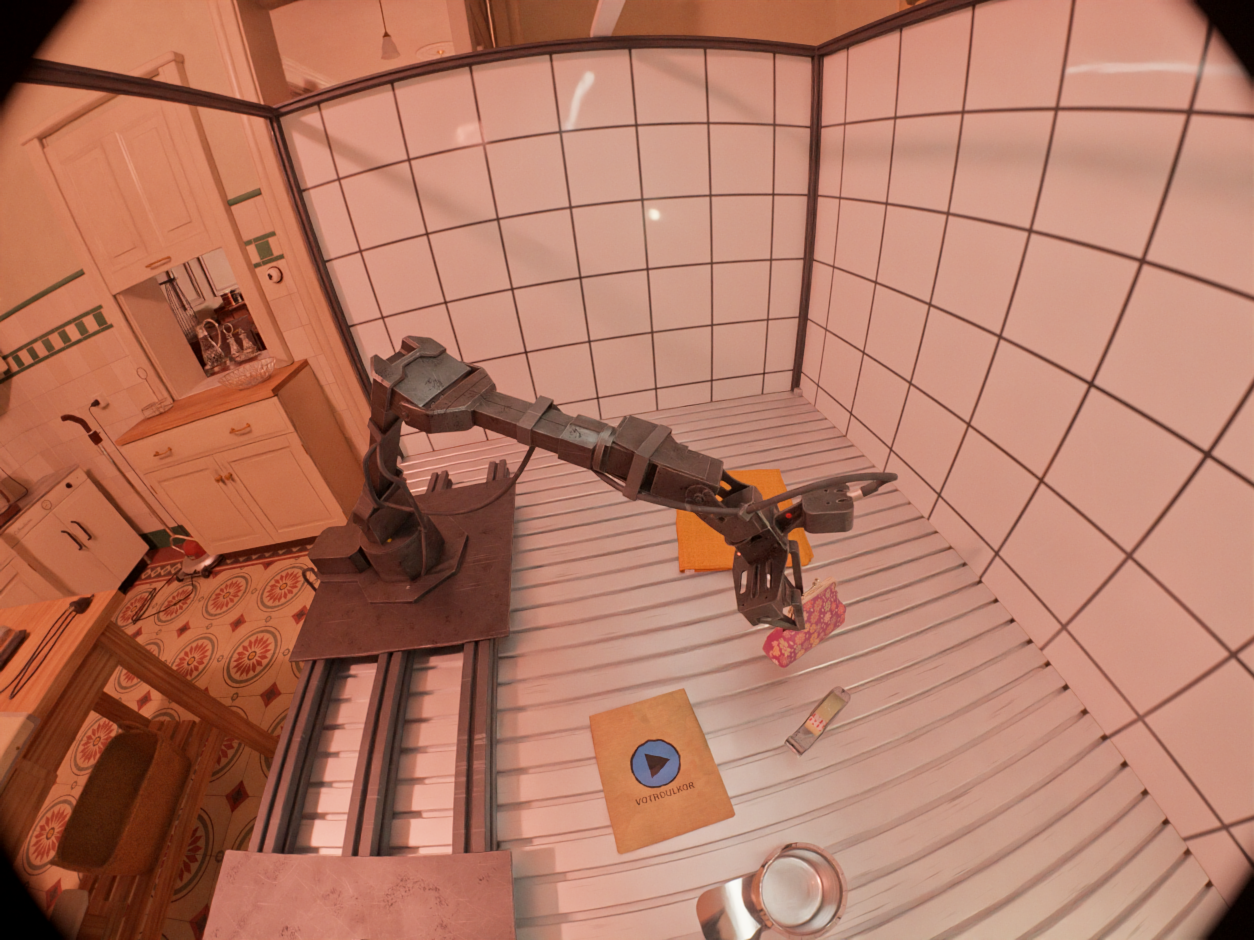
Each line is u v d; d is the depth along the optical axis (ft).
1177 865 0.736
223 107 1.350
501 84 2.016
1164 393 0.936
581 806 1.363
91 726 3.435
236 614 5.172
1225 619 0.768
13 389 3.868
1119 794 0.992
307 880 0.985
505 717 1.666
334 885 0.987
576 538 2.521
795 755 1.442
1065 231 1.150
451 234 2.513
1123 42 0.673
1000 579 1.814
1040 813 1.050
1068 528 1.401
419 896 0.994
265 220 4.122
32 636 1.769
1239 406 0.703
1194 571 0.879
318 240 2.301
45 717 1.404
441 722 1.645
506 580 2.103
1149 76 0.654
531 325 3.021
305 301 4.832
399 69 1.787
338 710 1.670
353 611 1.972
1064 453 1.384
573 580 2.304
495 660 1.851
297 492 5.490
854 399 2.931
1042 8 0.848
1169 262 0.818
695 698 1.688
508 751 1.544
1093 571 1.288
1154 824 0.861
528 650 1.936
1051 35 0.873
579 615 2.083
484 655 1.780
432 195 2.333
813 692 1.641
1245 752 0.645
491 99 2.059
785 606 1.296
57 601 2.065
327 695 1.697
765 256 3.004
